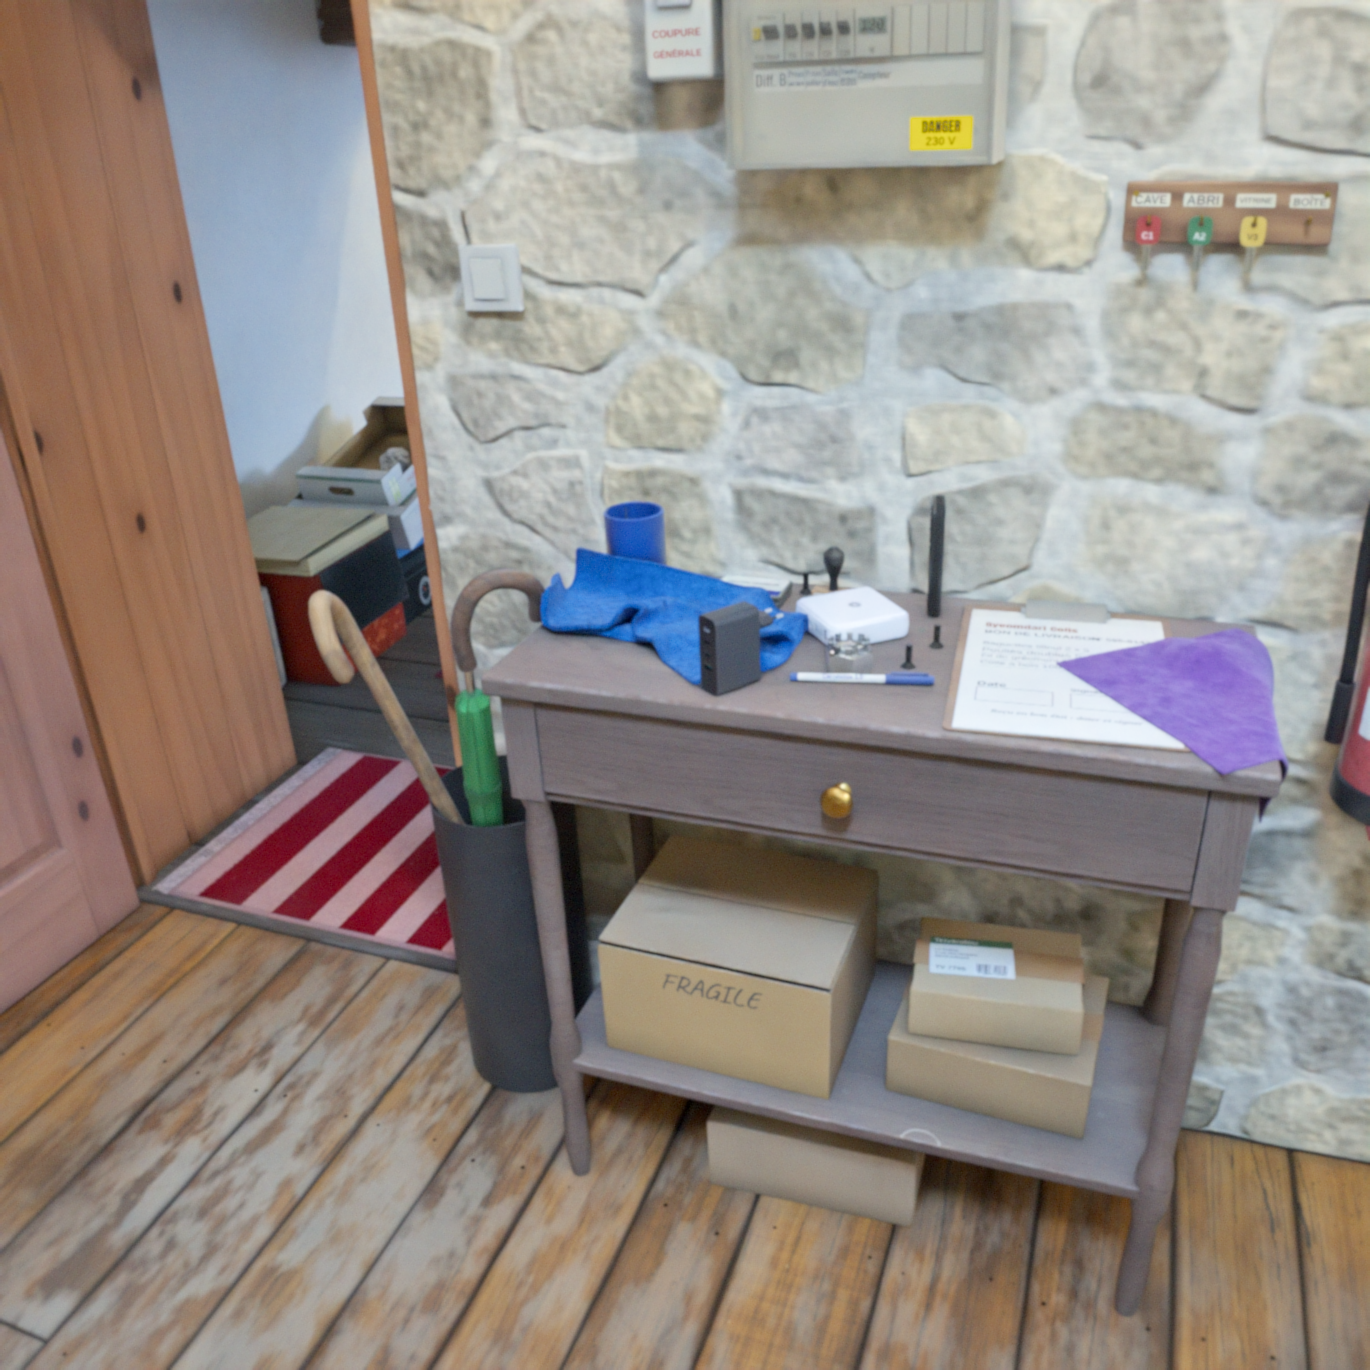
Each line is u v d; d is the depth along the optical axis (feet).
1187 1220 4.965
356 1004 6.480
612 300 4.689
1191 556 4.336
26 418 6.306
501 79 4.455
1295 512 4.150
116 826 7.328
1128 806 3.604
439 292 4.955
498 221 4.689
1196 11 3.598
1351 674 3.941
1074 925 5.184
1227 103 3.688
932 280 4.245
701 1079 4.884
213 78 10.180
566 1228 5.096
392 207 4.832
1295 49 3.542
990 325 4.242
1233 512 4.222
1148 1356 4.416
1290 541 4.200
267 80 10.819
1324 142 3.626
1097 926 5.150
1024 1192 5.155
